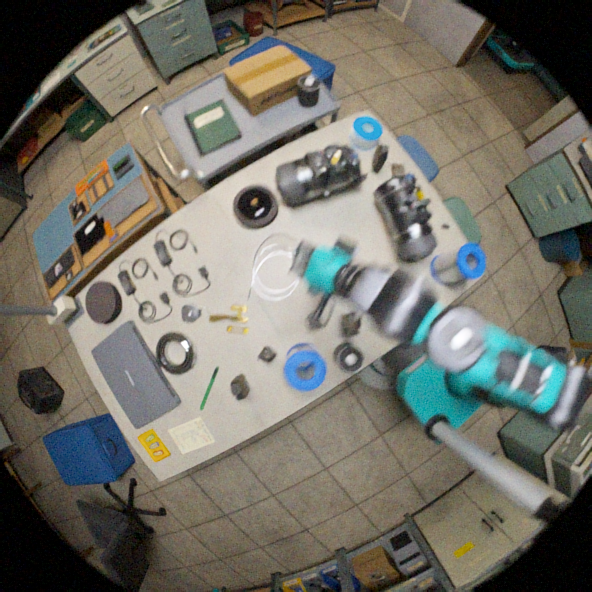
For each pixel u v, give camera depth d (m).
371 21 1.857
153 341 0.975
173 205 1.304
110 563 0.798
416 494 1.715
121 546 0.979
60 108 1.574
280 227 1.000
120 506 1.648
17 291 1.685
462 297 1.771
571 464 0.935
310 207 1.005
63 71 0.997
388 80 1.823
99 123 1.688
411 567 1.220
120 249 0.991
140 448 0.956
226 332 0.983
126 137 1.754
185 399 0.970
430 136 1.810
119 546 0.961
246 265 0.993
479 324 0.308
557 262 1.810
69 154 1.738
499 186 1.813
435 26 1.621
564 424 0.263
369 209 1.010
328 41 1.828
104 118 1.699
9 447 1.550
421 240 0.846
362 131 0.936
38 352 1.676
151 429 0.951
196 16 1.226
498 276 1.785
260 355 0.913
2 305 0.557
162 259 0.959
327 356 0.989
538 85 1.907
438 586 0.958
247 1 1.682
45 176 1.726
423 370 0.839
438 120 1.819
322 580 1.466
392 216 0.883
